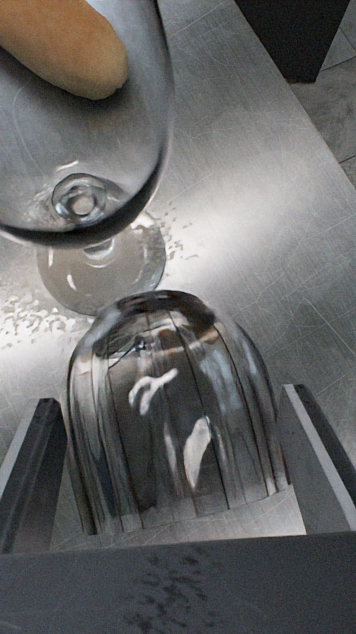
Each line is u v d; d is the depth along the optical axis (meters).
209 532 0.219
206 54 0.281
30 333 0.238
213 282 0.247
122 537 0.217
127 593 0.071
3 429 0.226
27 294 0.242
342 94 1.336
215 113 0.271
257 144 0.268
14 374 0.233
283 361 0.239
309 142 0.269
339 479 0.104
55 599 0.071
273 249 0.253
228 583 0.073
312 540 0.079
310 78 1.310
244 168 0.264
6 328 0.238
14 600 0.071
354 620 0.068
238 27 0.286
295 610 0.069
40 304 0.241
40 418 0.128
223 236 0.254
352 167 1.282
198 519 0.220
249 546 0.078
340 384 0.237
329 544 0.078
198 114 0.271
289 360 0.239
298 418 0.126
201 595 0.071
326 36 1.169
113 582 0.073
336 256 0.253
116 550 0.078
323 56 1.230
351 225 0.258
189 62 0.279
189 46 0.281
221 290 0.247
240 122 0.270
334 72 1.352
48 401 0.135
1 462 0.223
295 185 0.262
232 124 0.270
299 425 0.125
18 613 0.069
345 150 1.294
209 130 0.269
